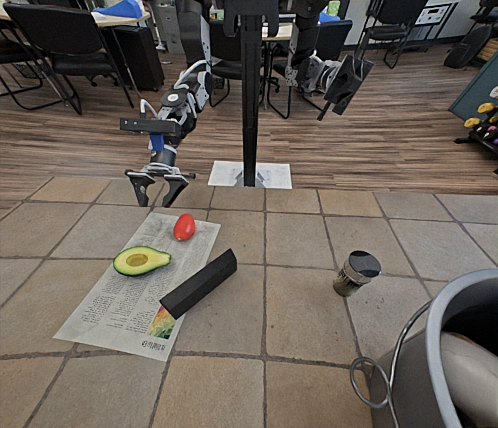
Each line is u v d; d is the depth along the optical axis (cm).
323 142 225.9
